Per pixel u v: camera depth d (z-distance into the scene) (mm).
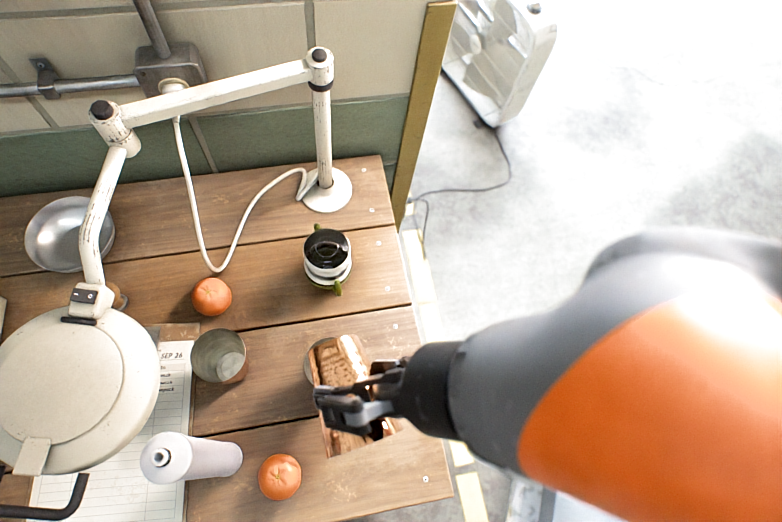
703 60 2335
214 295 794
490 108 2100
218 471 631
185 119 796
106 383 548
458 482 1562
